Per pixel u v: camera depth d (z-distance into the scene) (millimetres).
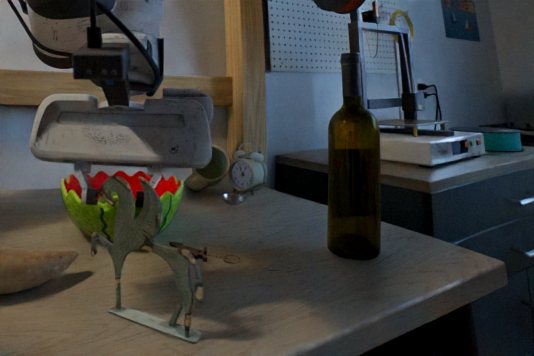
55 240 543
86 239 553
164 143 384
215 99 1069
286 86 1222
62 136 399
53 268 396
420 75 1528
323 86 1284
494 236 722
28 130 919
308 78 1264
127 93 377
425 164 785
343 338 293
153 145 384
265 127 1054
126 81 366
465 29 1758
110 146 388
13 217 642
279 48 1207
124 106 396
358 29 1021
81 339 298
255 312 337
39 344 288
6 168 884
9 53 935
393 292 352
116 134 394
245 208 711
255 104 1055
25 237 548
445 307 348
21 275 367
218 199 788
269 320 321
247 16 1095
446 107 1576
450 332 402
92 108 410
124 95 378
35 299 364
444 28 1674
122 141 389
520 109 1740
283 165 1103
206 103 415
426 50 1577
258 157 822
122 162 382
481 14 1863
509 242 740
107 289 394
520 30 1764
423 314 334
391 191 744
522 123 1727
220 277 420
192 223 633
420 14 1604
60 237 557
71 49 495
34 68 951
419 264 408
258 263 454
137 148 384
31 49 956
